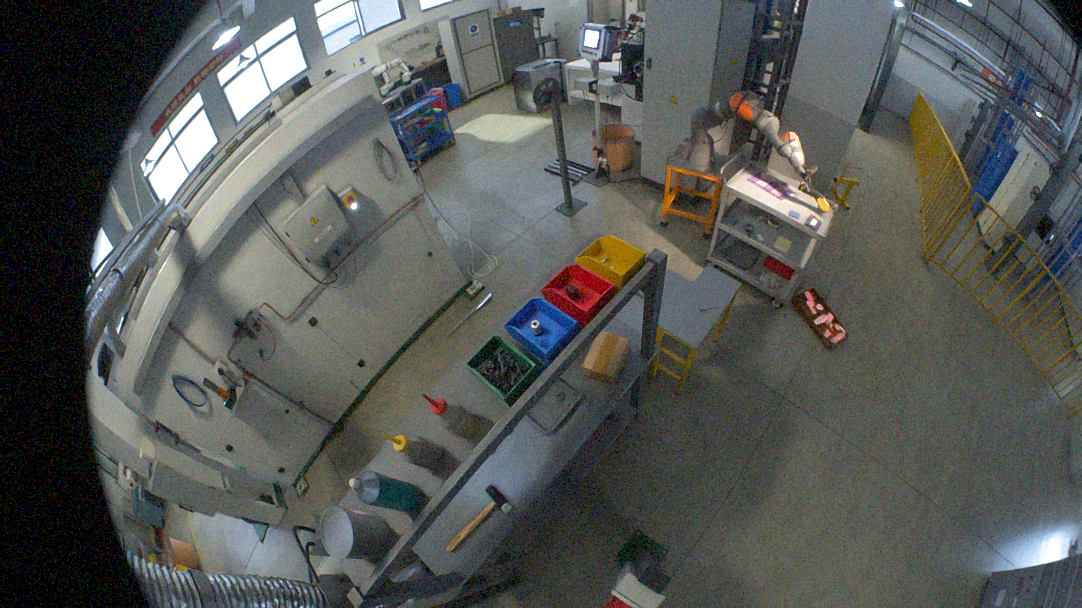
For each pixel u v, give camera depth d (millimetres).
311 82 2980
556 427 1145
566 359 706
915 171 4018
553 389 1213
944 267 2784
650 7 1605
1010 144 2297
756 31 1934
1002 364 2136
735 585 1506
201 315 676
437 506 547
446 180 3340
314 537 703
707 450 1902
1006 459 1640
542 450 1104
